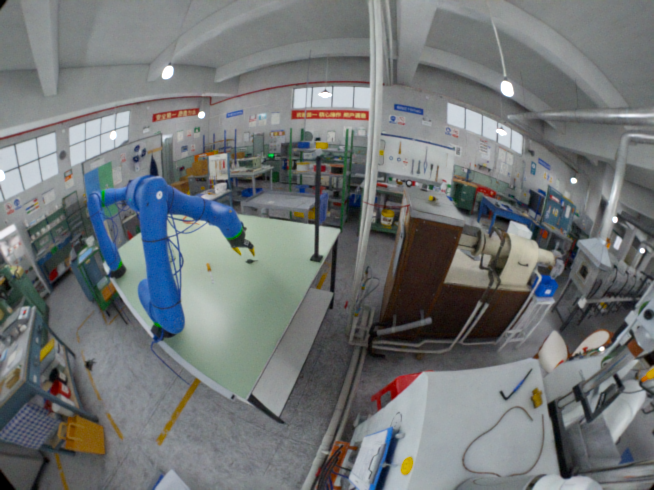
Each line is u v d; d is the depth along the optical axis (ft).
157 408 1.834
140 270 2.957
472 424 0.510
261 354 2.088
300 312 5.189
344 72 13.752
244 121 18.176
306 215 5.956
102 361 1.700
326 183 17.639
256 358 2.023
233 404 3.027
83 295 3.179
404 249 3.778
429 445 0.483
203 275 3.236
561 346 1.927
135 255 3.381
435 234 3.460
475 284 3.878
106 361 1.842
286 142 18.272
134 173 6.809
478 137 13.159
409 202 3.851
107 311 3.385
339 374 4.271
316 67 13.930
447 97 12.001
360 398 3.621
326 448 2.230
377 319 5.966
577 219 8.363
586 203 6.330
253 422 2.710
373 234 10.898
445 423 0.598
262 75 15.118
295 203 6.603
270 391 3.076
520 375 0.667
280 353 4.000
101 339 2.351
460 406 0.676
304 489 1.094
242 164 18.617
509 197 13.615
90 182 3.030
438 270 3.760
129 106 6.631
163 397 2.269
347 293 6.991
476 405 0.633
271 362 3.746
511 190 13.138
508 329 3.957
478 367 3.788
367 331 5.290
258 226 5.067
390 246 9.886
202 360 1.785
